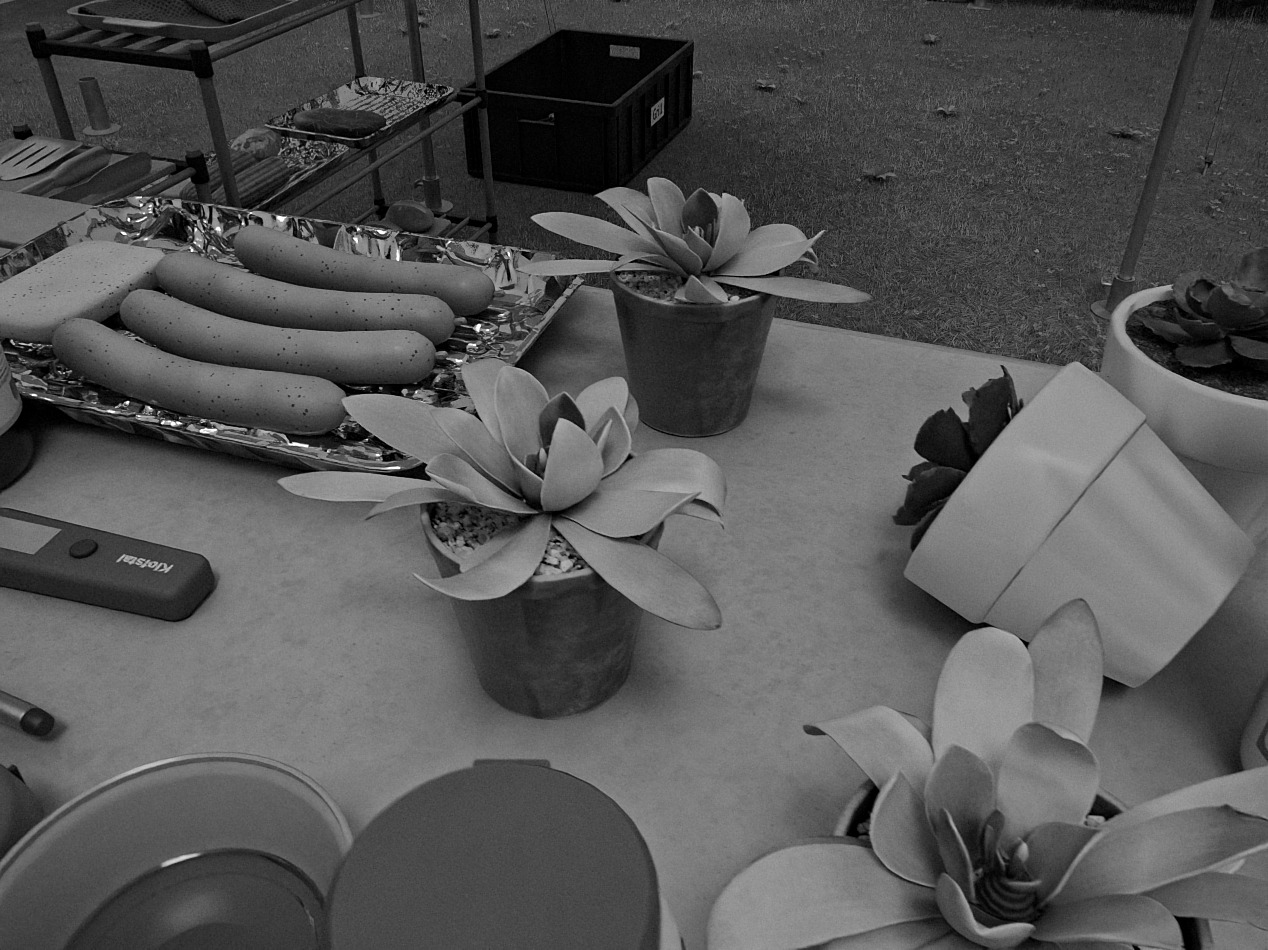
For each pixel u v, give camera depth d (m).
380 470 0.446
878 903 0.225
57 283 0.597
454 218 2.307
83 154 1.344
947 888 0.204
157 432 0.494
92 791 0.288
